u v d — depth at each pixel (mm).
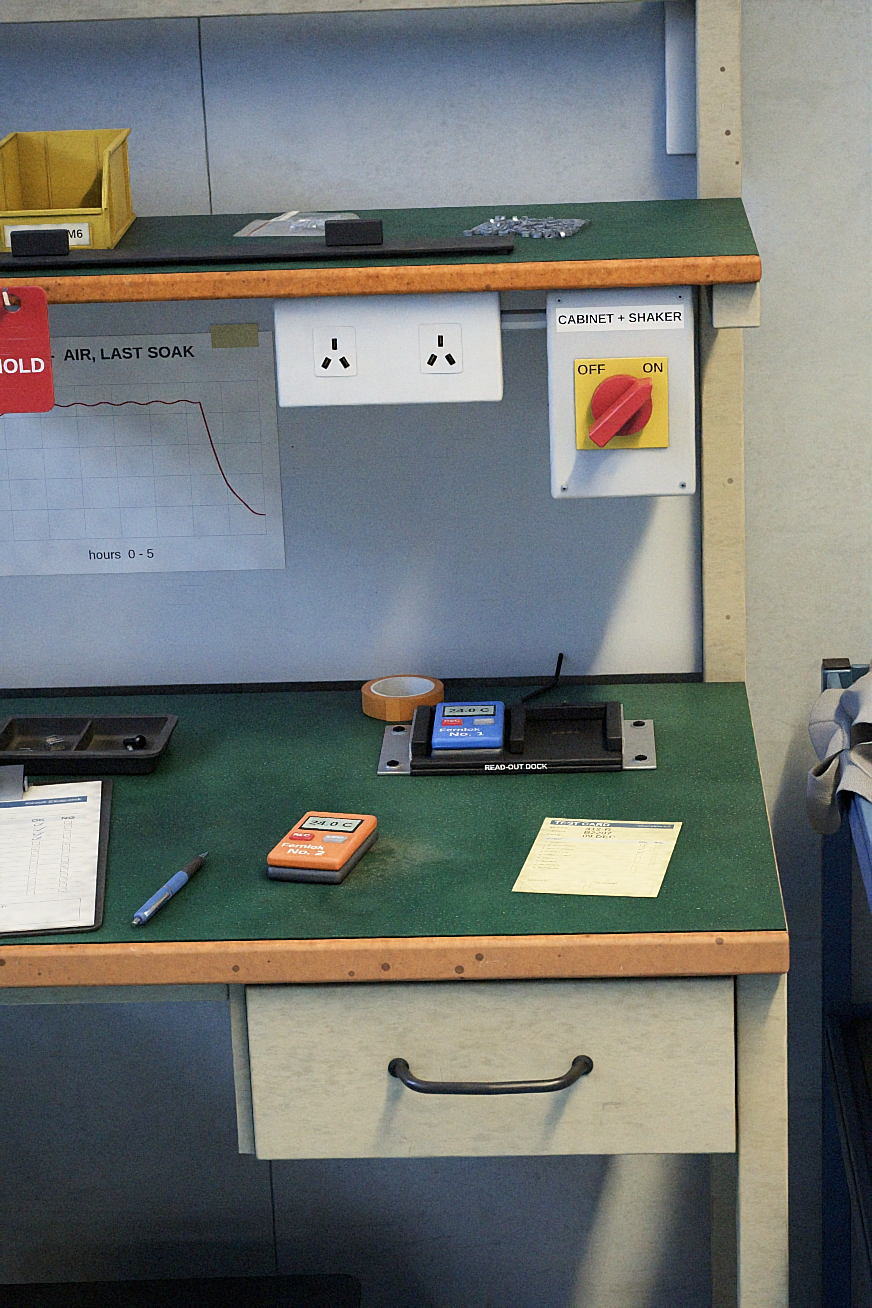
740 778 2373
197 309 2553
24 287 2225
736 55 2445
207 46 2532
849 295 2572
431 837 2277
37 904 2168
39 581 2633
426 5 2444
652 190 2552
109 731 2516
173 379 2571
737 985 2116
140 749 2487
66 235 2288
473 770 2403
